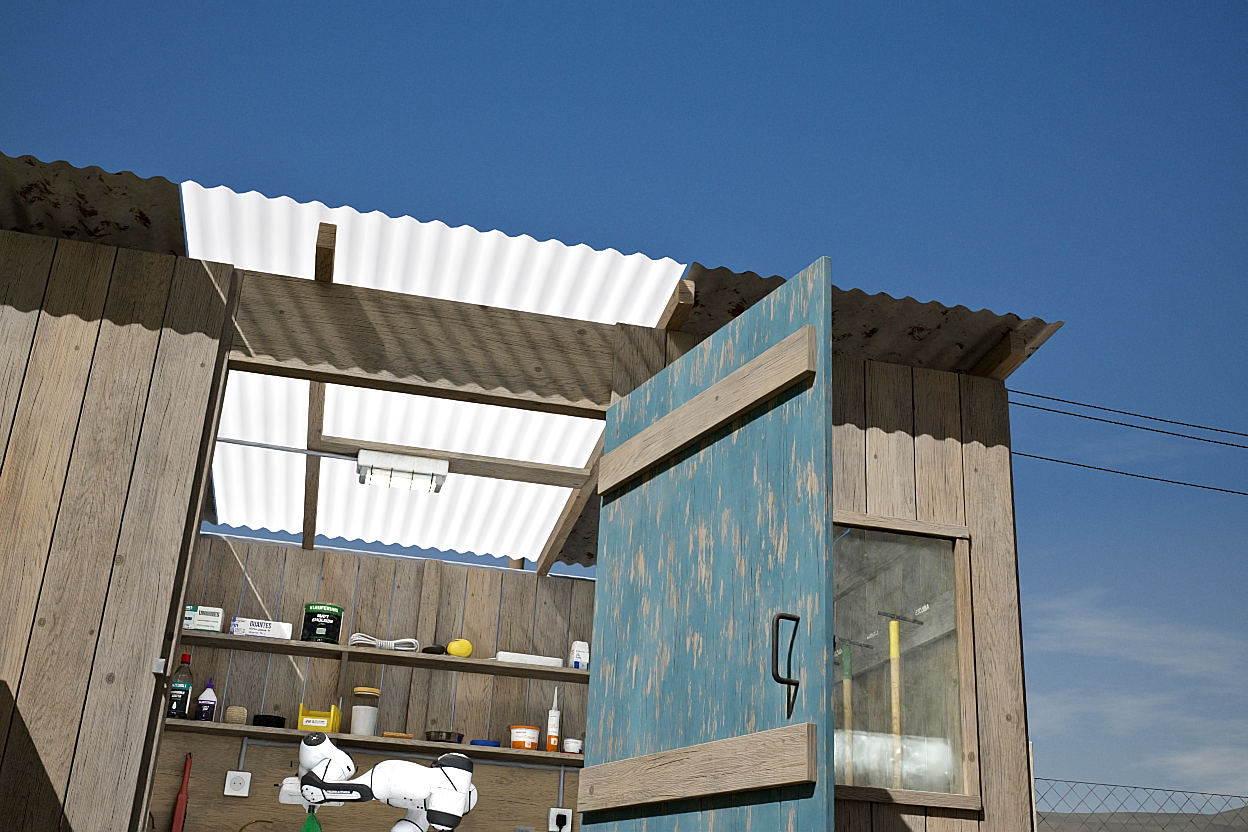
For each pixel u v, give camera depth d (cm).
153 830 471.5
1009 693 347.3
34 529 307.1
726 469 282.5
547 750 503.2
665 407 316.2
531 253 346.5
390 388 345.8
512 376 349.8
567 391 351.8
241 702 500.8
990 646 350.9
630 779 286.5
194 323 333.5
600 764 306.1
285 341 339.1
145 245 350.8
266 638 485.0
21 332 322.9
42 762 290.0
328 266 341.3
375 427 445.6
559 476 452.0
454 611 531.3
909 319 368.6
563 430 442.1
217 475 485.8
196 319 334.0
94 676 298.6
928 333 375.3
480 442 450.5
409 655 494.3
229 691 501.2
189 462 320.7
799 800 232.6
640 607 305.1
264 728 473.7
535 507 500.0
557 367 353.7
